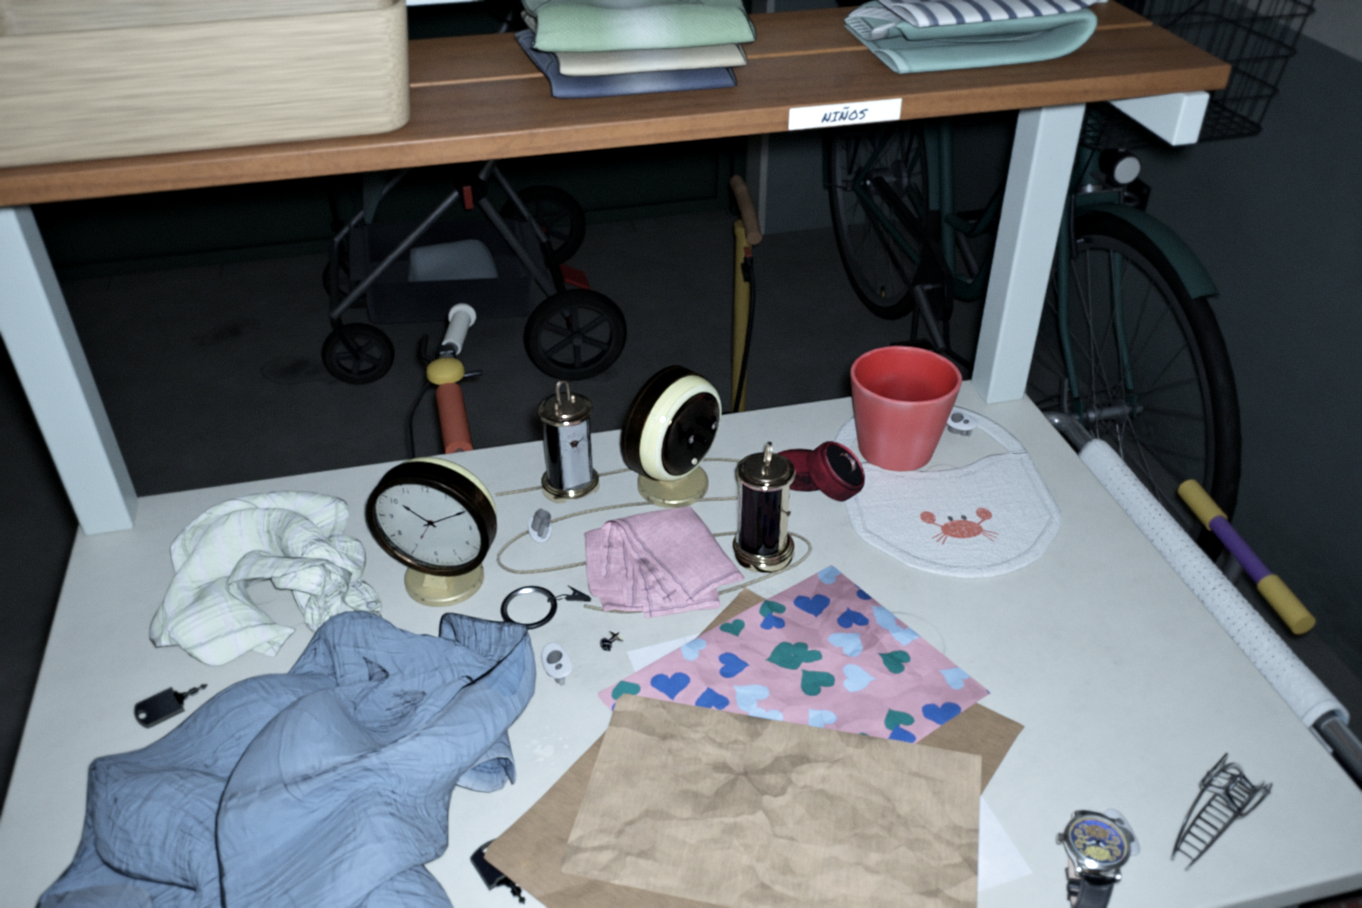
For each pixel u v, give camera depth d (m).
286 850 0.760
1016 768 0.896
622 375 2.878
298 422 2.723
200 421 2.728
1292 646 2.147
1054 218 1.157
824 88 0.861
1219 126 2.234
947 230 2.581
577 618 1.026
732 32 0.817
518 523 1.128
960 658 0.986
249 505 1.081
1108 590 1.052
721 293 3.203
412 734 0.786
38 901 0.773
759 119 0.834
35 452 2.633
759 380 2.858
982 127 3.166
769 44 0.941
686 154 3.472
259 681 0.898
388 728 0.854
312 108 0.766
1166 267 1.812
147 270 3.275
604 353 2.831
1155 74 0.888
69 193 0.752
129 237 3.231
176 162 0.758
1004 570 1.069
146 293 3.213
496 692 0.841
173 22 0.876
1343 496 2.056
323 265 3.340
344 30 0.737
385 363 2.818
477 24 3.111
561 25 0.796
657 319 3.093
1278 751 0.908
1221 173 2.248
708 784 0.879
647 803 0.868
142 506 1.150
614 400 2.791
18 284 0.955
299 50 0.739
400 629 0.938
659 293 3.204
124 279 3.277
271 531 1.053
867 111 0.849
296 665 0.944
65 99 0.726
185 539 1.062
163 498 1.160
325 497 1.117
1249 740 0.916
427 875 0.769
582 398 1.118
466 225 3.045
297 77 0.750
